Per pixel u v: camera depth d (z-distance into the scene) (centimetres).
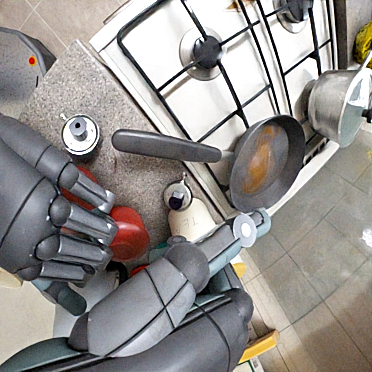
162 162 29.7
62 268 9.7
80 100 20.2
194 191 35.3
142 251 28.2
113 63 21.0
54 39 63.0
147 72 23.8
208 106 29.8
